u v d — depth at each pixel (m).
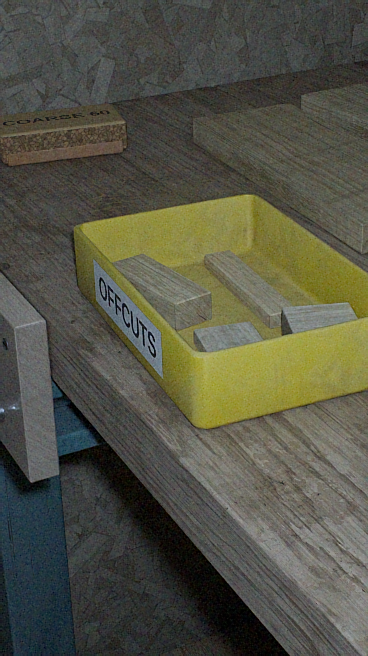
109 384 0.664
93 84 1.182
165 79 1.216
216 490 0.568
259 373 0.611
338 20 1.282
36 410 0.760
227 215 0.795
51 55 1.150
